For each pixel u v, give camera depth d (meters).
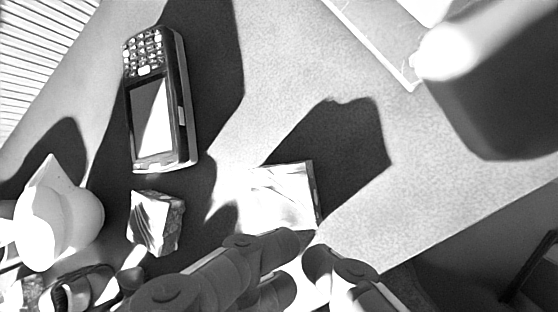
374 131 0.184
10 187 0.379
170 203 0.232
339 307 0.077
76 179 0.318
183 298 0.052
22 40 0.298
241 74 0.229
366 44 0.181
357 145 0.188
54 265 0.330
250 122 0.224
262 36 0.221
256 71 0.223
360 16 0.180
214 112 0.239
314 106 0.202
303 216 0.180
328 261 0.086
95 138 0.306
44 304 0.230
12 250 0.289
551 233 0.619
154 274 0.262
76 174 0.318
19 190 0.369
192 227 0.245
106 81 0.301
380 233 0.180
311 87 0.203
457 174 0.163
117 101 0.292
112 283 0.282
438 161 0.168
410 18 0.168
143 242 0.239
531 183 0.149
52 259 0.233
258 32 0.223
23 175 0.366
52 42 0.319
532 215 0.639
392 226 0.177
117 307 0.215
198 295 0.054
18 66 0.319
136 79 0.243
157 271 0.261
